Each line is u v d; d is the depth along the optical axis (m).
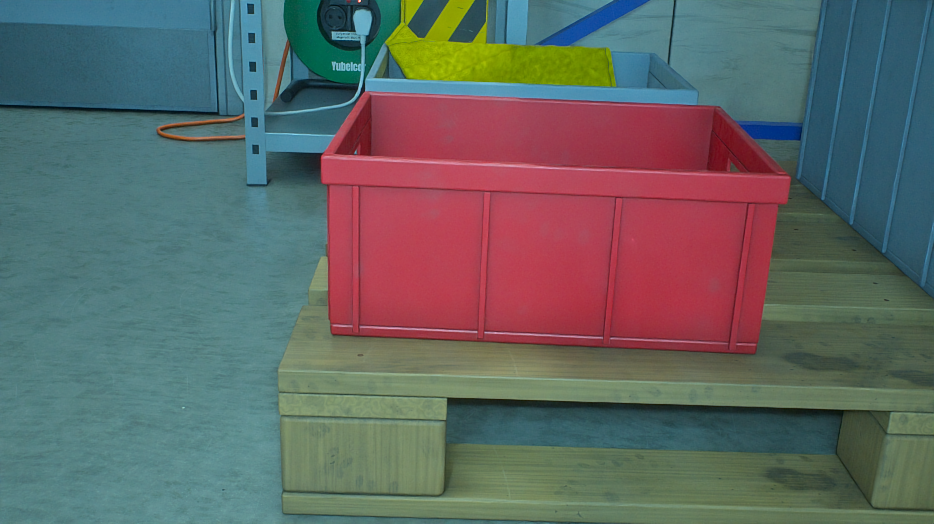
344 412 0.888
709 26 2.389
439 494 0.918
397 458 0.904
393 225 0.905
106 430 1.052
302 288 1.437
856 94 1.309
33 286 1.407
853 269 1.195
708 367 0.910
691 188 0.879
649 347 0.937
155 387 1.144
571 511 0.924
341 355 0.905
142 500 0.937
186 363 1.203
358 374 0.876
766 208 0.889
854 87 1.317
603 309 0.926
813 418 1.133
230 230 1.660
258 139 1.875
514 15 1.801
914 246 1.132
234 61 2.404
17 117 2.356
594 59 1.505
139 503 0.933
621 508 0.923
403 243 0.910
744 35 2.397
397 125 1.163
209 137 2.208
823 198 1.407
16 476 0.967
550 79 1.514
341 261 0.918
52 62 2.404
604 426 1.099
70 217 1.692
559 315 0.929
